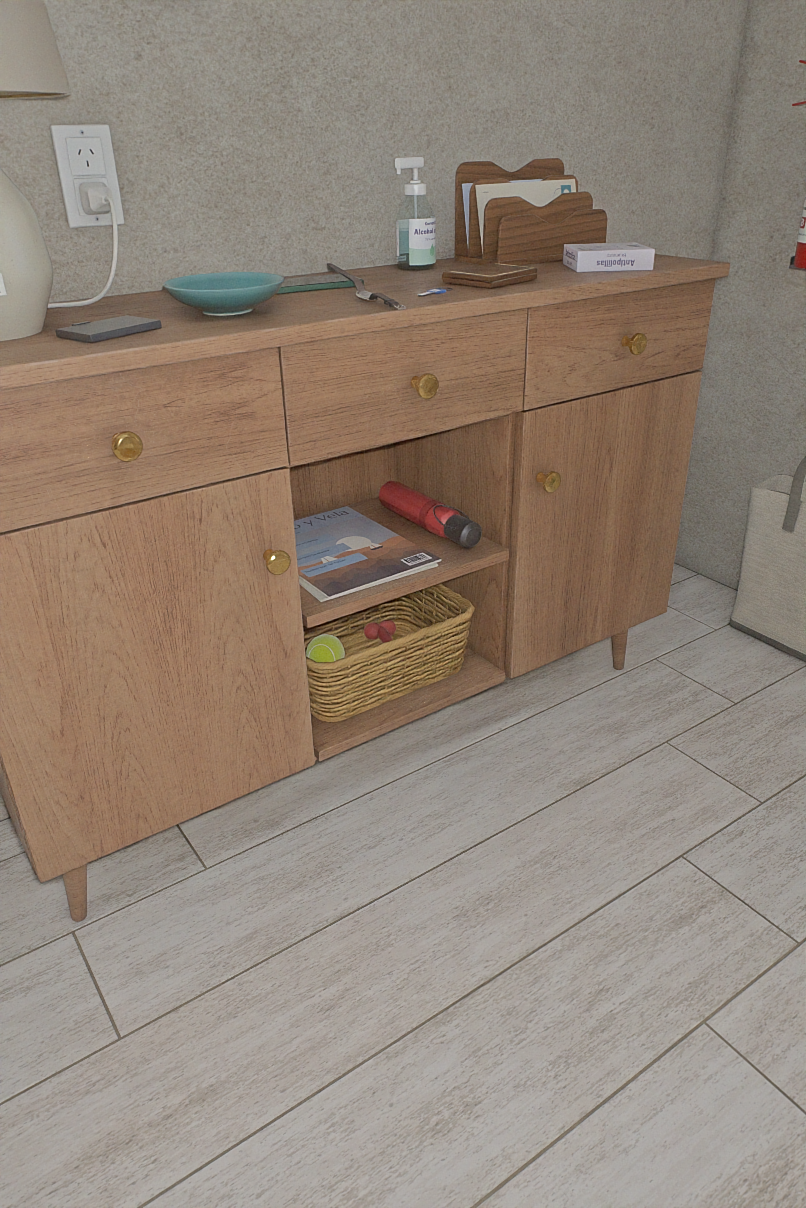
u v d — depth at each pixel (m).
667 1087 1.020
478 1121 0.989
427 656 1.431
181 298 1.037
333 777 1.521
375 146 1.354
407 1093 1.019
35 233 0.937
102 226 1.175
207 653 1.124
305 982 1.155
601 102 1.569
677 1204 0.909
